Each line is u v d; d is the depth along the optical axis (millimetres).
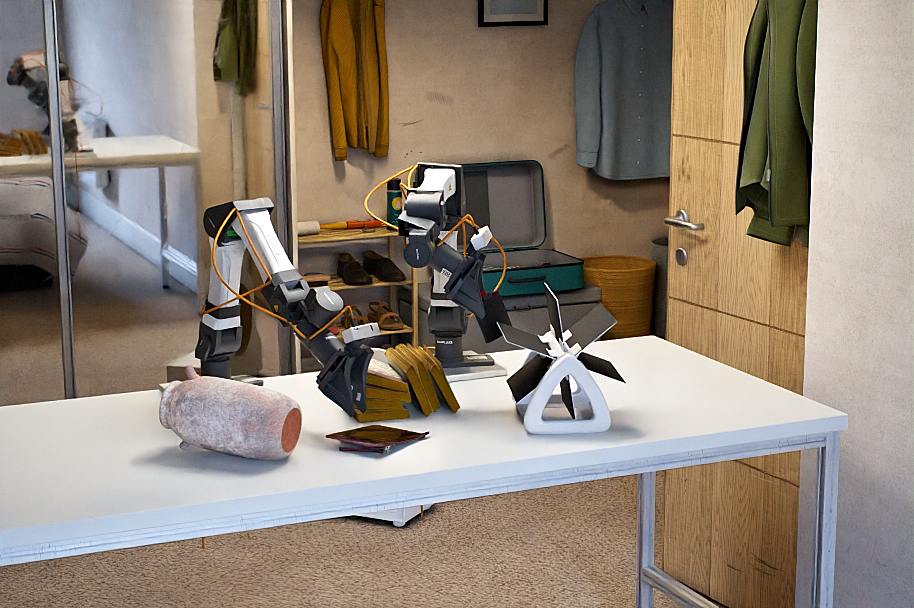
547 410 3452
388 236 6660
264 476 3046
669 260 4538
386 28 6523
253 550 4947
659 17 6801
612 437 3275
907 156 3337
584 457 3193
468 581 4696
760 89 3917
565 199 6975
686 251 4467
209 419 3100
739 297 4292
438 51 6627
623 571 4764
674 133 4458
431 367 3424
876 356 3486
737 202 4003
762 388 3629
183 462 3132
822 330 3653
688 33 4359
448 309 3726
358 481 3015
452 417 3420
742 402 3519
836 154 3551
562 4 6801
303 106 6450
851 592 3640
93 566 4827
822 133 3590
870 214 3463
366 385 3391
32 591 4642
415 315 6485
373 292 6713
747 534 4369
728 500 4424
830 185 3580
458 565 4817
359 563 4838
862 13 3429
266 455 3098
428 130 6674
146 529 2881
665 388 3634
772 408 3472
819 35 3569
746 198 4059
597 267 7043
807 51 3789
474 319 6415
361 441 3171
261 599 4575
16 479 3038
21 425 3382
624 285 6741
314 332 3279
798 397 3556
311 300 3268
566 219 6995
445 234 3652
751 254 4232
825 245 3616
